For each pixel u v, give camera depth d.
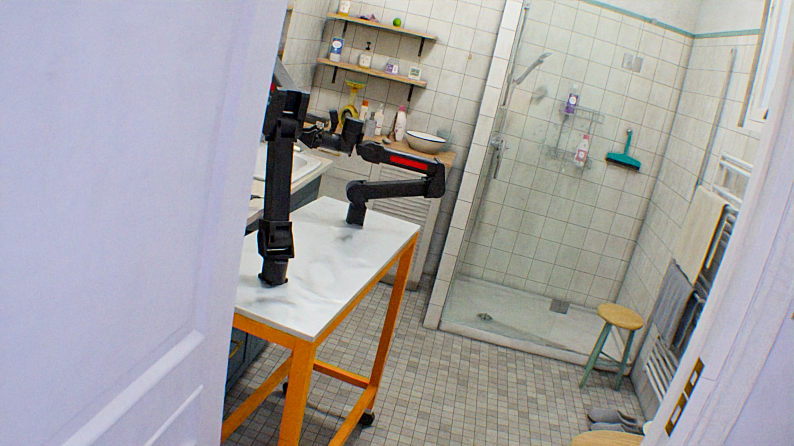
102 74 0.476
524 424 2.568
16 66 0.363
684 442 0.926
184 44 0.603
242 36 0.740
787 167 0.789
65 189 0.466
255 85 0.822
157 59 0.559
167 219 0.677
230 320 0.973
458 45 3.713
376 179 3.591
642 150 3.679
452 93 3.793
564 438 2.507
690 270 2.433
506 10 2.846
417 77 3.692
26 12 0.355
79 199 0.491
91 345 0.561
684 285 2.427
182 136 0.661
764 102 2.387
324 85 3.908
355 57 3.832
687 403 0.907
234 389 2.339
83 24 0.427
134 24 0.500
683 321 2.422
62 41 0.408
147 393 0.704
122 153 0.545
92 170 0.501
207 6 0.624
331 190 3.660
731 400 0.874
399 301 2.162
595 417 2.667
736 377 0.866
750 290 0.844
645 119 3.628
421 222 3.618
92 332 0.559
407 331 3.227
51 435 0.505
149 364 0.722
